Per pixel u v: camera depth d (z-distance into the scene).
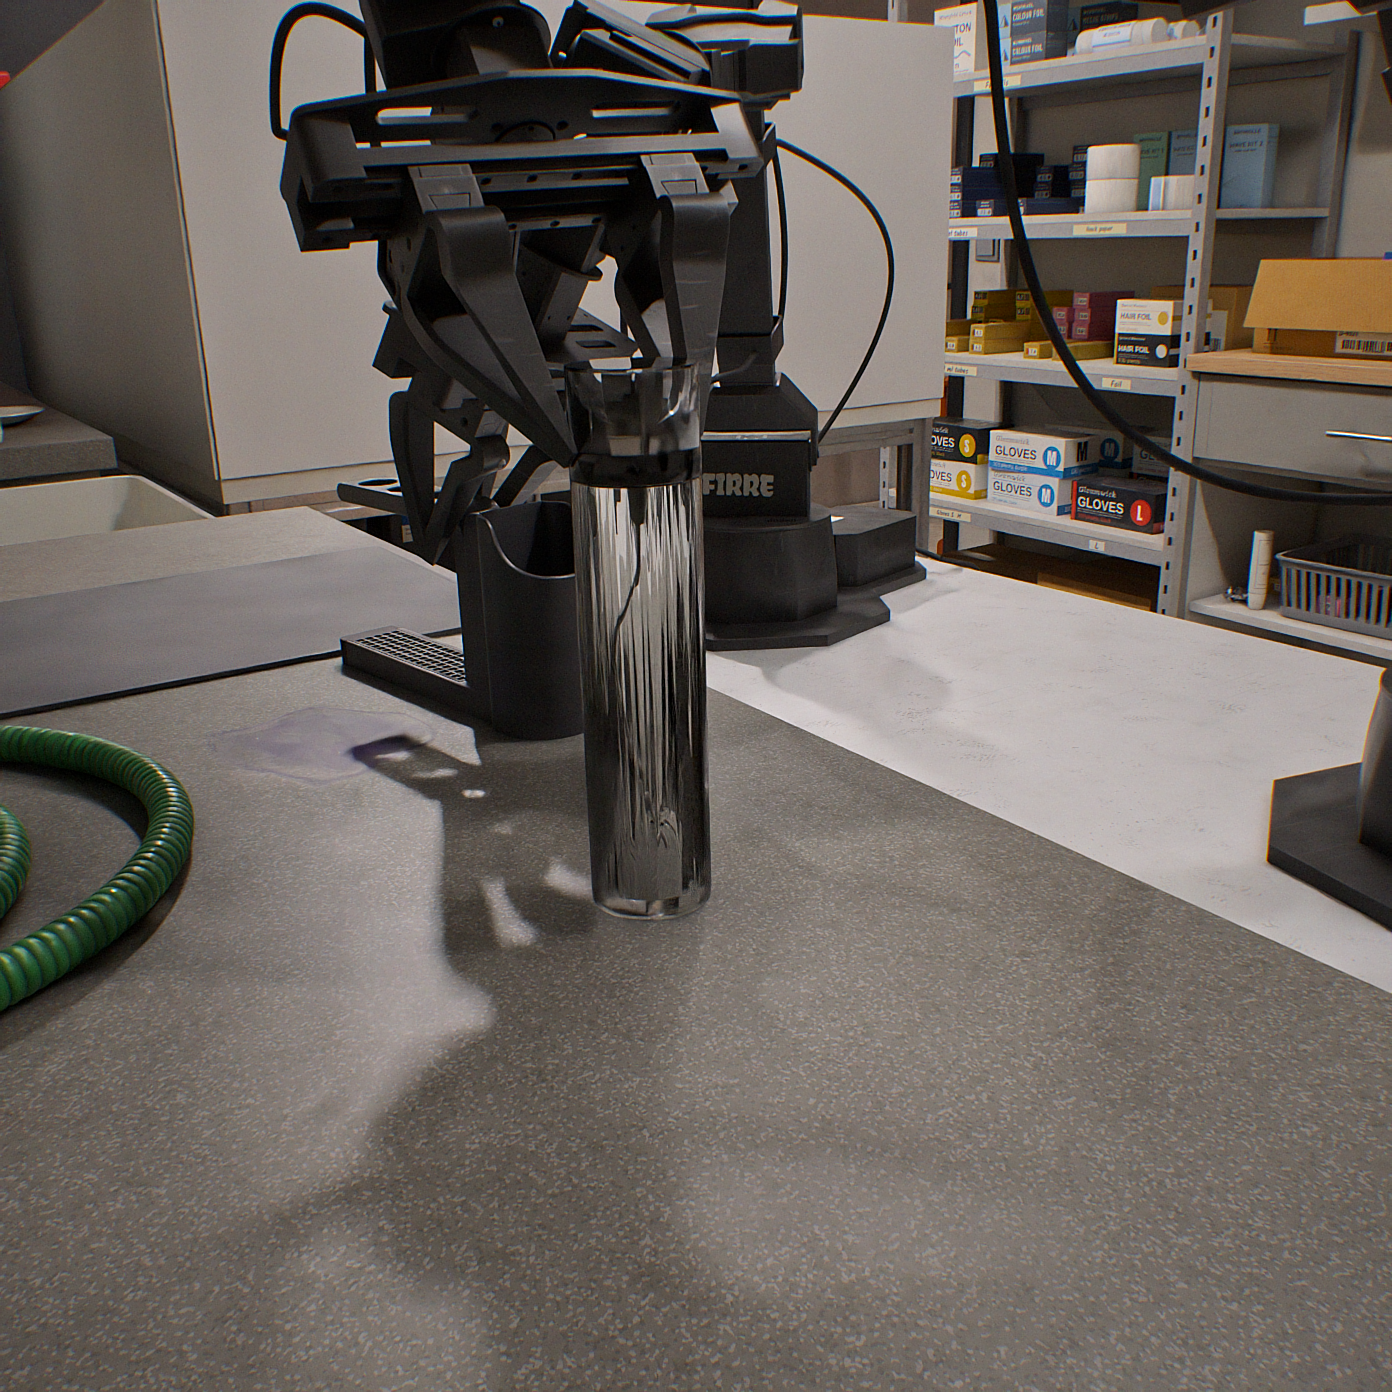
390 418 0.572
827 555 1.029
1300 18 2.681
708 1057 0.358
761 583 1.004
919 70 2.216
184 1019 0.383
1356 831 0.639
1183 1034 0.362
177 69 1.617
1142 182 2.905
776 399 0.985
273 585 0.868
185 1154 0.325
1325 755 0.755
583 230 0.547
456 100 0.394
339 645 0.731
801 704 0.863
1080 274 3.270
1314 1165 0.310
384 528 3.969
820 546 1.020
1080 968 0.396
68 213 2.281
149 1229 0.300
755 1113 0.335
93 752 0.554
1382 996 0.377
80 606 0.830
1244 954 0.401
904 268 2.306
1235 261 2.913
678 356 0.413
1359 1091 0.336
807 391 2.261
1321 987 0.382
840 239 2.217
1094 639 0.981
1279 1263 0.280
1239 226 2.858
